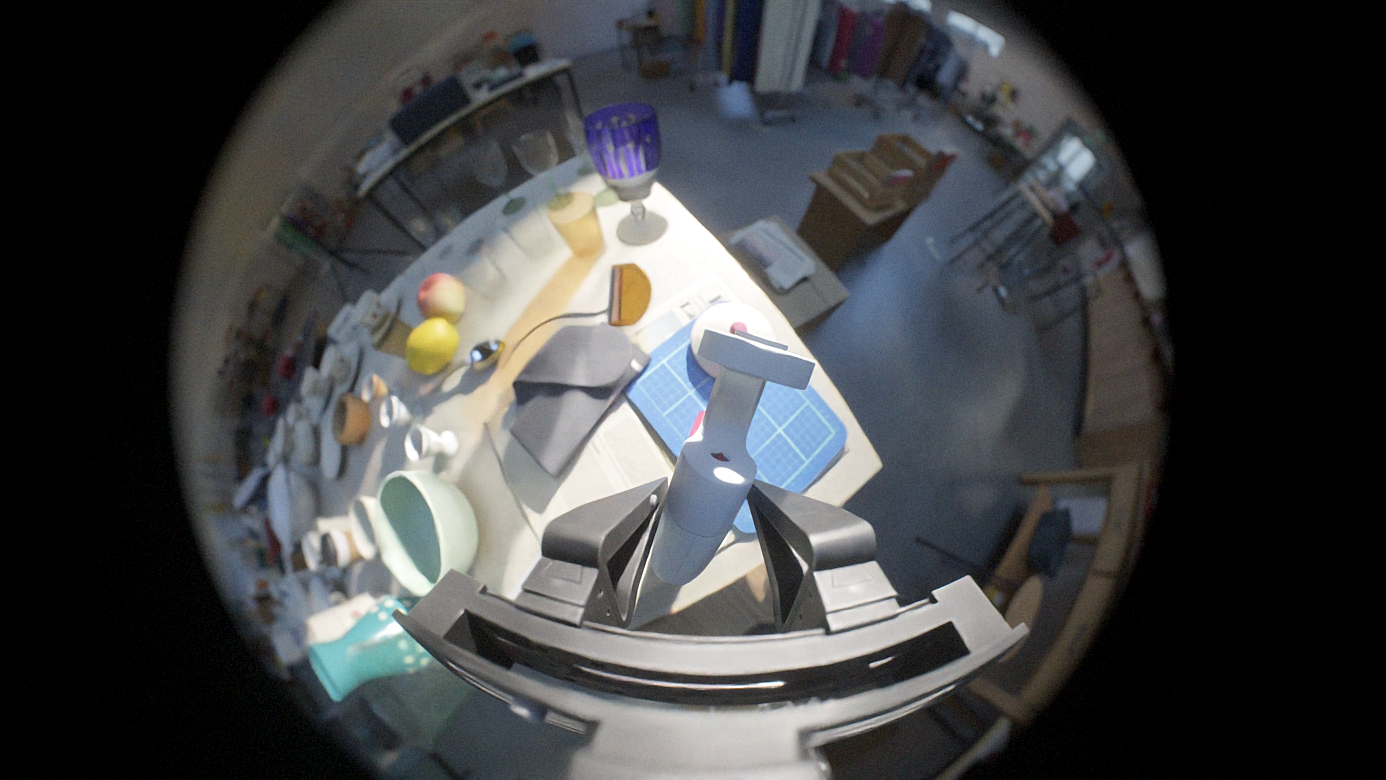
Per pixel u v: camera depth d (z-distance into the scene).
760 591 0.387
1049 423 0.796
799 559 0.082
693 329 0.305
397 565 0.174
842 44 0.995
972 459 0.854
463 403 0.310
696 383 0.297
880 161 0.782
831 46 1.116
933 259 1.200
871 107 1.996
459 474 0.283
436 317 0.301
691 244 0.357
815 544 0.054
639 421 0.292
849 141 1.606
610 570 0.085
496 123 2.154
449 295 0.305
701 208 1.335
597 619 0.053
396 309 0.377
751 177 1.412
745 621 0.370
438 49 1.514
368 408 0.314
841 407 0.282
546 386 0.293
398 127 0.637
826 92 2.058
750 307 0.309
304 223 1.148
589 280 0.349
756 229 0.928
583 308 0.337
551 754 0.484
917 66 1.011
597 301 0.339
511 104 2.341
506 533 0.261
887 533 0.825
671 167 1.471
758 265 0.888
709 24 1.074
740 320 0.294
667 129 1.652
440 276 0.297
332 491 0.273
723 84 2.024
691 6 1.202
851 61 1.131
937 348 1.035
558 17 2.122
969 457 0.860
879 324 1.089
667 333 0.319
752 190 1.371
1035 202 0.453
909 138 0.728
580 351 0.304
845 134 1.649
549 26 2.235
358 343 0.367
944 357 1.019
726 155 1.497
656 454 0.281
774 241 0.908
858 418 0.977
